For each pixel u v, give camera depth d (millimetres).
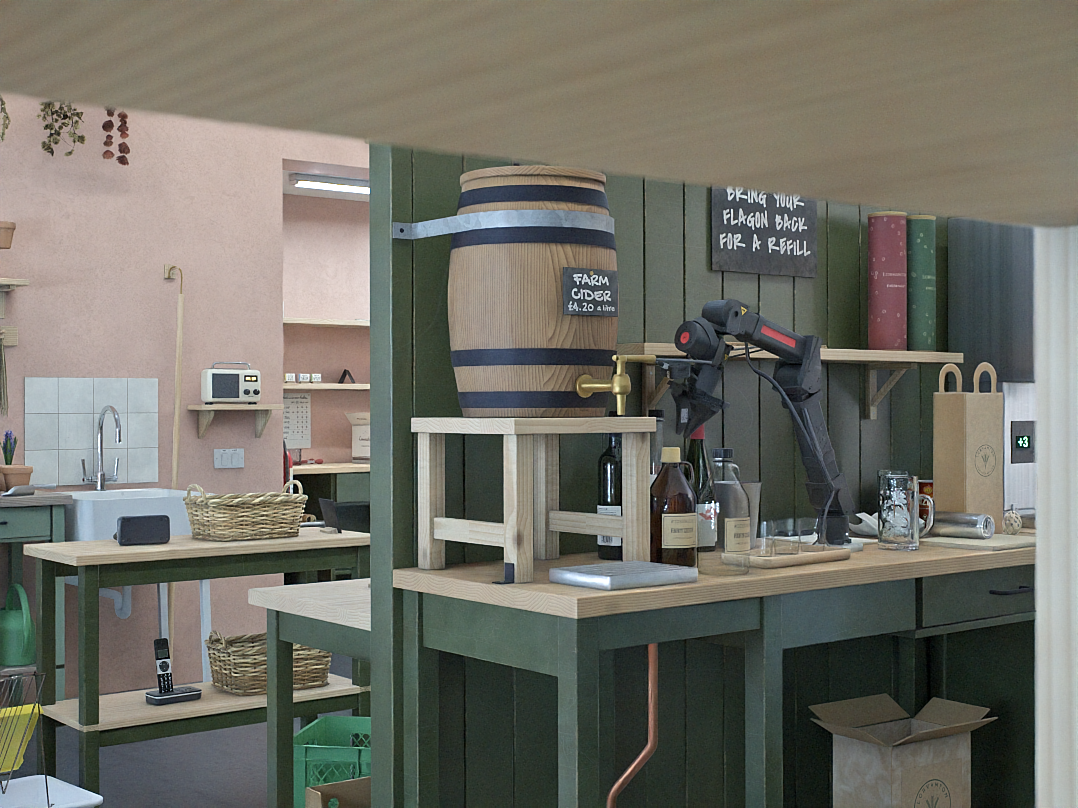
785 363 3083
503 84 252
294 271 7920
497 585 2562
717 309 2900
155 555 4228
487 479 2966
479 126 290
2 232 5829
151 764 4986
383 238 2844
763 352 3221
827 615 2829
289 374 7719
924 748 3271
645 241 3238
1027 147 316
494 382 2674
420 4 202
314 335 7996
